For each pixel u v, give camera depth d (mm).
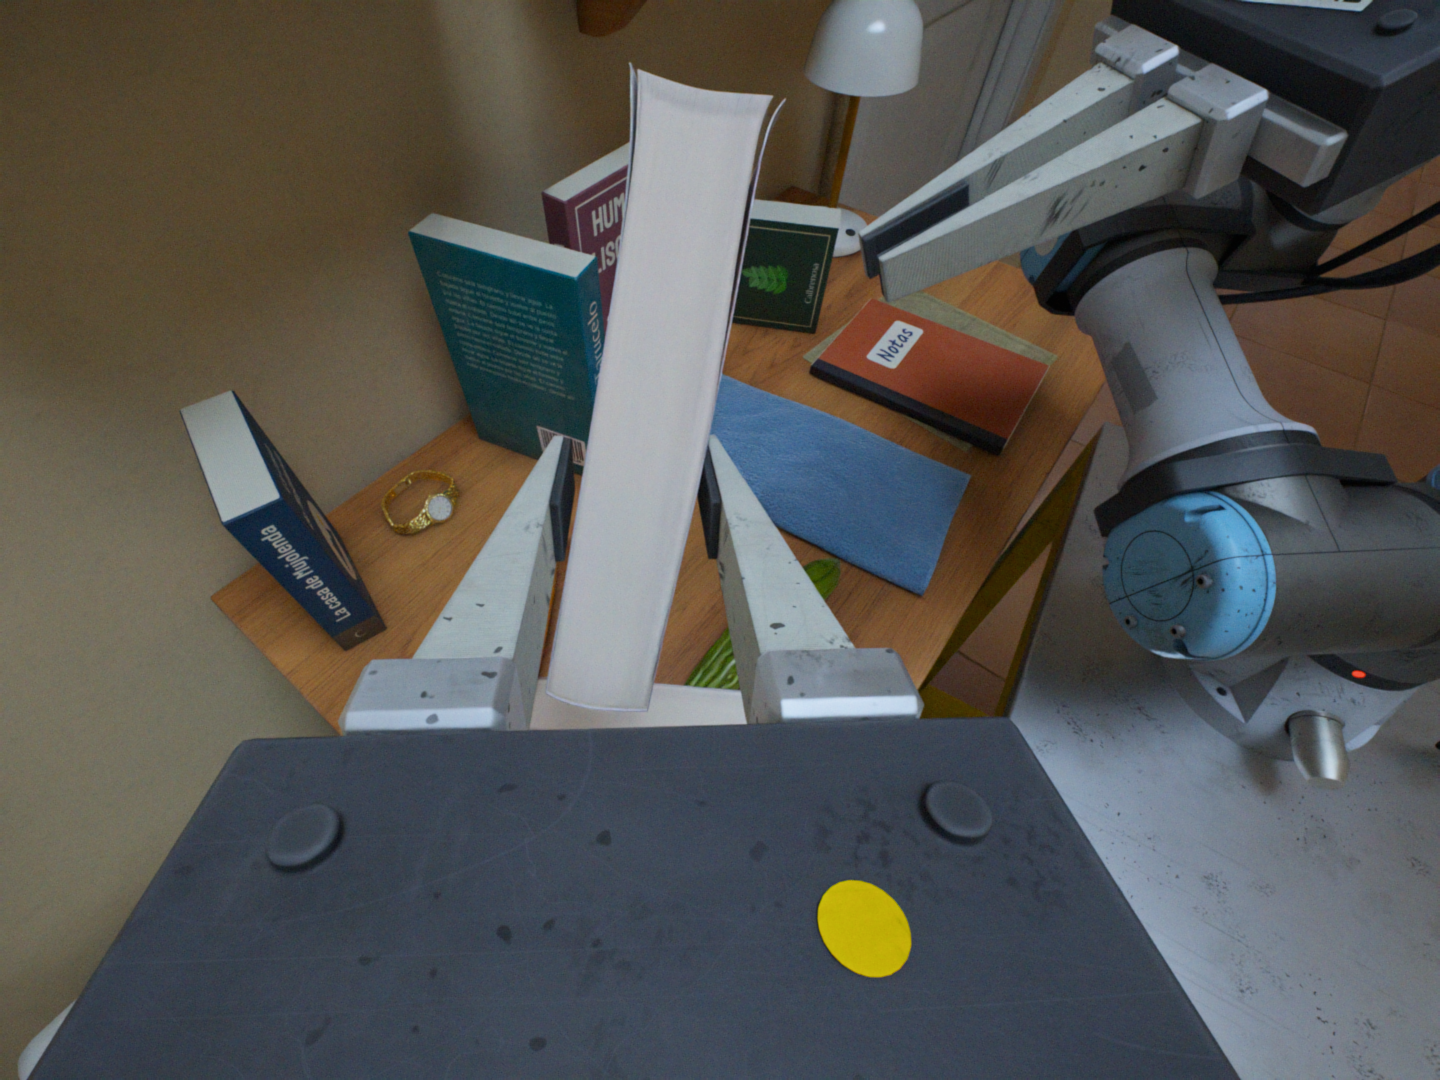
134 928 51
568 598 139
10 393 367
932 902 54
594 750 66
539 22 503
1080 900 54
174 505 475
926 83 1347
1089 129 178
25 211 334
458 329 512
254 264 433
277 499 368
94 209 354
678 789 63
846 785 63
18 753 480
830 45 649
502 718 78
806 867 56
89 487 424
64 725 497
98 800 557
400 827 59
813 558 548
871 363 677
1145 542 343
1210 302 365
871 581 535
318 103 413
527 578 104
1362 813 412
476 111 501
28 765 491
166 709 563
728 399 648
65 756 511
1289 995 356
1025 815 61
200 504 490
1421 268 334
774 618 97
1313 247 403
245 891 54
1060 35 1639
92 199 352
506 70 502
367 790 62
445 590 528
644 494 134
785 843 58
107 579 465
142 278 388
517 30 493
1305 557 294
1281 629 301
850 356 683
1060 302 449
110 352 395
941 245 177
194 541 502
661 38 609
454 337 522
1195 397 348
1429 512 306
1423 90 138
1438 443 1741
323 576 428
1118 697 457
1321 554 295
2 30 297
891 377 664
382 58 429
